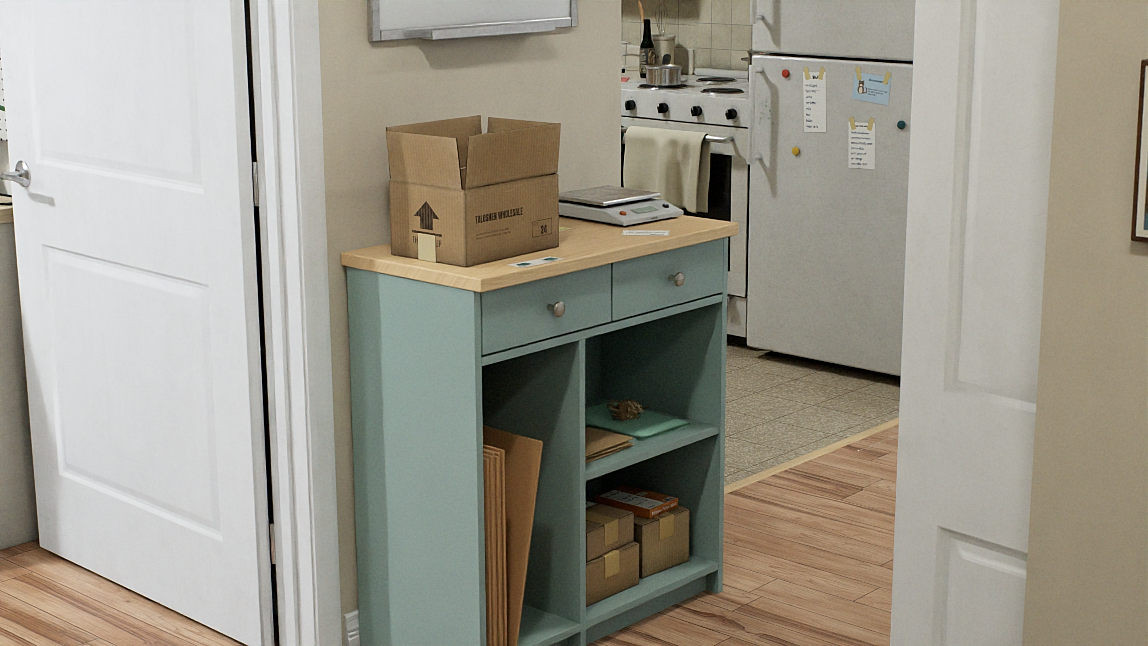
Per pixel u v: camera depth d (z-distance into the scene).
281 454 3.610
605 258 3.544
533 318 3.444
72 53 3.860
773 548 4.357
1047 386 1.761
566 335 3.529
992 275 2.067
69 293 4.049
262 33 3.411
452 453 3.432
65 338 4.098
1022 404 2.067
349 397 3.633
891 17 5.588
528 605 3.803
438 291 3.377
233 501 3.706
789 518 4.573
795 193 5.960
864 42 5.672
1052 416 1.763
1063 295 1.732
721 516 4.031
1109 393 1.717
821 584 4.122
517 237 3.487
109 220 3.866
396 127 3.482
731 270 6.291
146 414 3.899
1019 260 2.036
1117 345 1.702
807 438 5.268
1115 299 1.696
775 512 4.619
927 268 2.135
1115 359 1.706
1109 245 1.690
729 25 6.914
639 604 3.848
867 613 3.950
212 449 3.739
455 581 3.493
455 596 3.501
